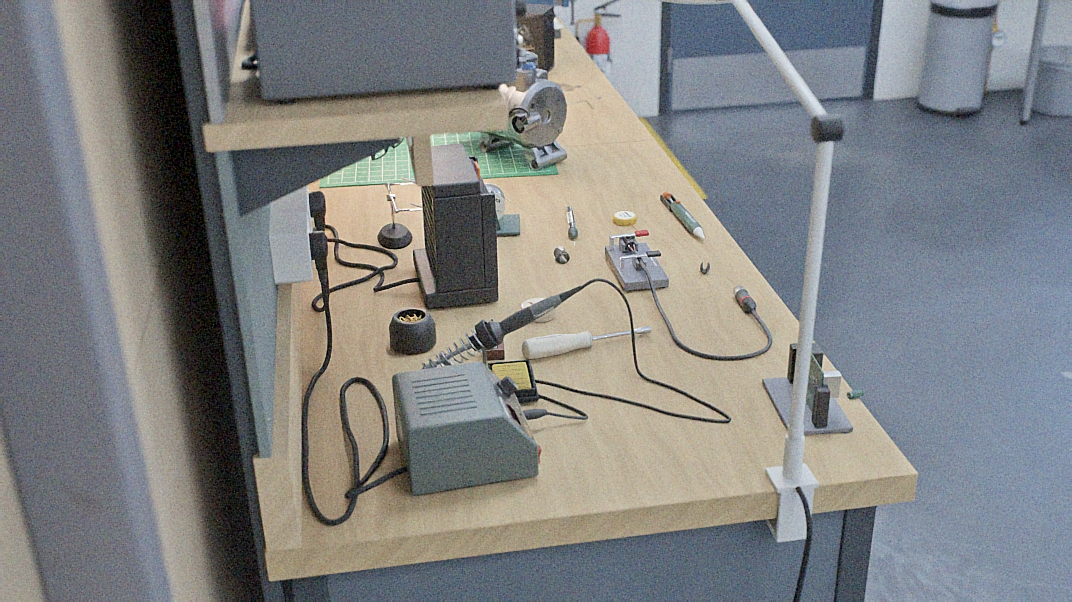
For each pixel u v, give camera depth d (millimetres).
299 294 1793
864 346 3526
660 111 5448
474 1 1118
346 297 1855
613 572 1447
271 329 1422
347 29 1109
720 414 1538
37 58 571
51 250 612
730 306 1803
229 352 1206
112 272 994
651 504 1372
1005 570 2630
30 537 684
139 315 1097
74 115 634
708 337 1719
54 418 653
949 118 5338
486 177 2290
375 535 1331
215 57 1072
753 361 1656
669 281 1883
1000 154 4923
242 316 1180
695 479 1413
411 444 1355
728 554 1465
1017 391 3288
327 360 1652
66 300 625
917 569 2639
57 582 700
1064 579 2601
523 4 1153
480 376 1446
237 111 1127
